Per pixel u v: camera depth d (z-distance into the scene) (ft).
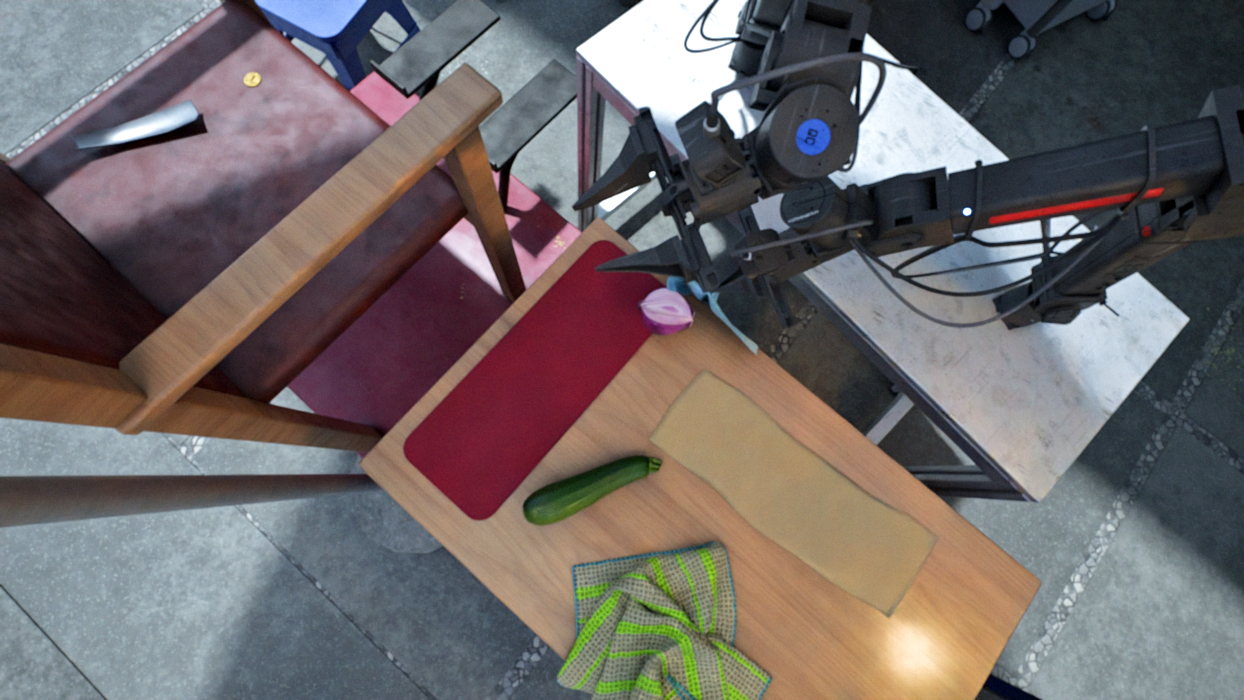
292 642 4.400
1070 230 2.138
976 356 2.655
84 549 4.462
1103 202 1.574
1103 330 2.729
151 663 4.305
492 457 2.502
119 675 4.272
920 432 5.127
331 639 4.422
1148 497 5.119
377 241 2.753
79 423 1.647
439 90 2.139
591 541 2.454
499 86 5.708
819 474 2.582
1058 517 5.022
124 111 2.831
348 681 4.360
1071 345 2.699
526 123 3.731
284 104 2.898
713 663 2.295
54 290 1.900
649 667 2.198
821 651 2.407
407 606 4.513
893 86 2.992
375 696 4.348
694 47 2.969
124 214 2.704
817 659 2.399
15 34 5.499
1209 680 4.772
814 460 2.596
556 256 4.401
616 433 2.572
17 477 1.201
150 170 2.765
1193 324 5.568
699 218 1.466
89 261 2.404
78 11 5.604
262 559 4.527
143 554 4.480
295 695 4.315
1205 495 5.158
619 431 2.575
